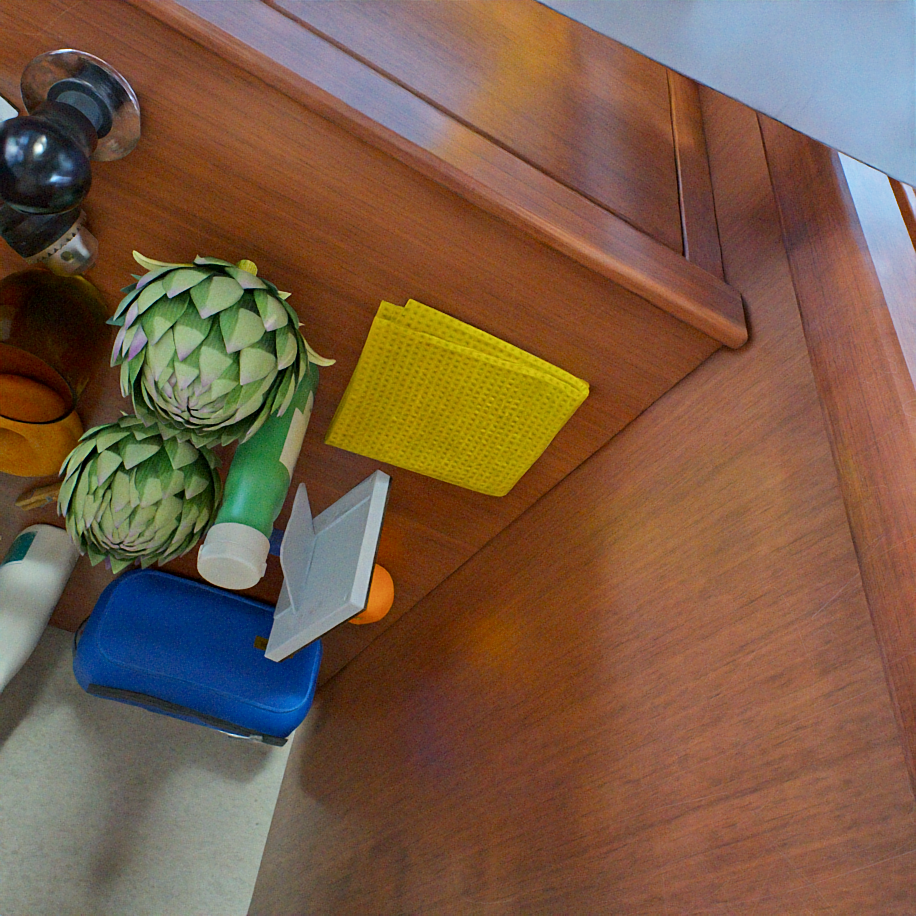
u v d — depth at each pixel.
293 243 0.568
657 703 0.506
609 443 0.676
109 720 1.012
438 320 0.592
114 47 0.485
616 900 0.472
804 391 0.505
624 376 0.624
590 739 0.547
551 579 0.669
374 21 0.570
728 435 0.549
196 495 0.622
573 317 0.589
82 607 0.961
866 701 0.387
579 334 0.599
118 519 0.600
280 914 0.872
